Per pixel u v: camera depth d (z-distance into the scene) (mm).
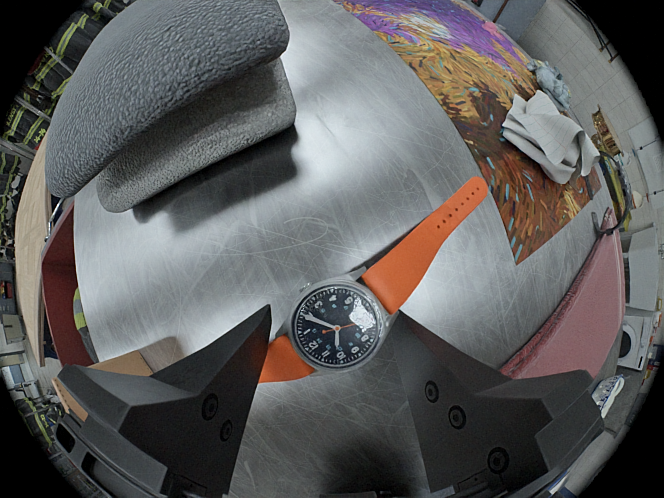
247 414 63
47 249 232
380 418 113
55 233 235
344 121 131
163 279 123
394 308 85
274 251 124
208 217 126
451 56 140
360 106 133
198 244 125
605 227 114
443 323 119
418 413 62
